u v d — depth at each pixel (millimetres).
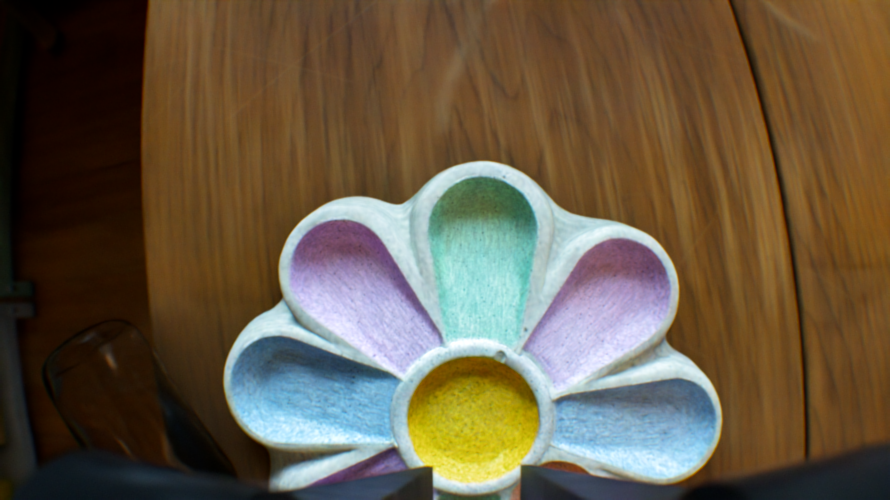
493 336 138
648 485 58
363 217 141
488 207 148
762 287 153
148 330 881
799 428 148
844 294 152
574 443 136
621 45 162
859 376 148
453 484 131
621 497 52
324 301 146
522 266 142
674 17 163
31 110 936
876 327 150
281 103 163
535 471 80
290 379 145
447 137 161
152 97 165
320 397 143
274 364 146
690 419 140
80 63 941
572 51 162
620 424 139
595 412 138
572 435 136
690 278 154
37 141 928
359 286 147
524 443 136
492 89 162
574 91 161
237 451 153
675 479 131
